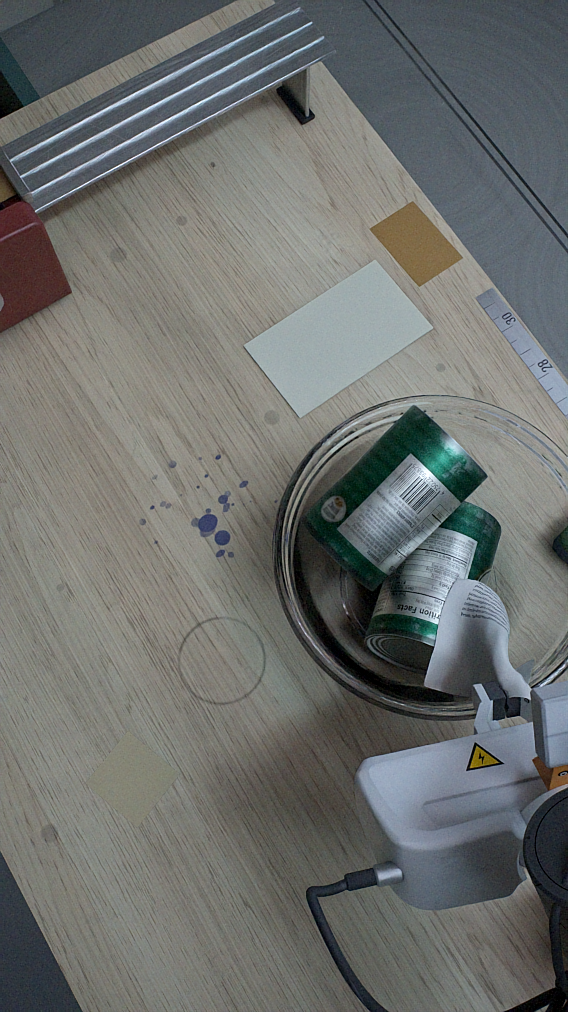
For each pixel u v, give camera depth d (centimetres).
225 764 71.6
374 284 82.8
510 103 195.4
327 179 86.0
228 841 70.1
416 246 83.9
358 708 72.7
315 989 67.2
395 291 82.6
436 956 67.7
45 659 74.0
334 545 64.3
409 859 47.4
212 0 203.8
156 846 70.0
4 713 72.9
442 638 65.0
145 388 80.4
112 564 76.1
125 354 81.3
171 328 82.0
